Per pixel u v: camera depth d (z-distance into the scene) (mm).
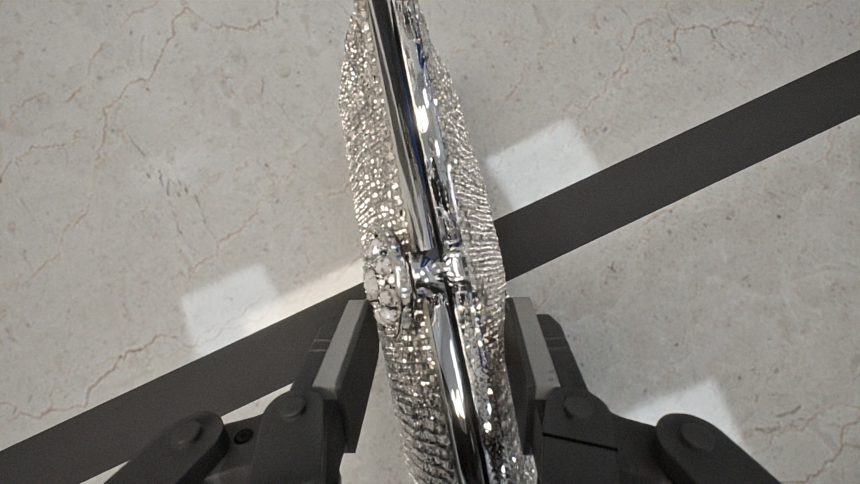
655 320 208
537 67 219
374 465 202
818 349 207
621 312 208
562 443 67
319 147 215
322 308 208
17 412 204
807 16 221
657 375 205
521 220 212
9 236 211
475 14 221
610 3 222
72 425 203
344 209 212
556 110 217
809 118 216
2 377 205
